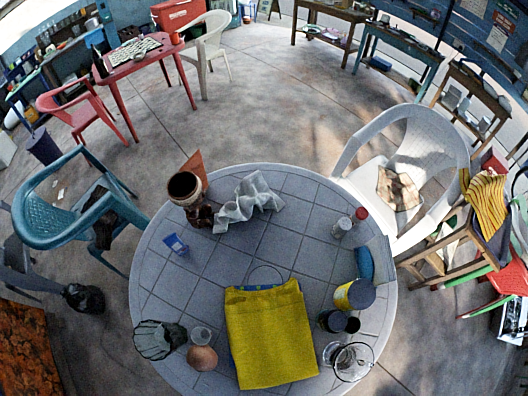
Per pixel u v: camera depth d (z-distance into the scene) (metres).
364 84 2.312
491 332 0.741
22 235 0.492
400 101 2.166
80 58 2.375
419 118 0.877
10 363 0.276
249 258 0.570
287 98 2.083
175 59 1.511
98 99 1.556
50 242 0.550
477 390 0.473
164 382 0.830
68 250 1.231
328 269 0.548
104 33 2.386
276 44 2.903
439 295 1.035
